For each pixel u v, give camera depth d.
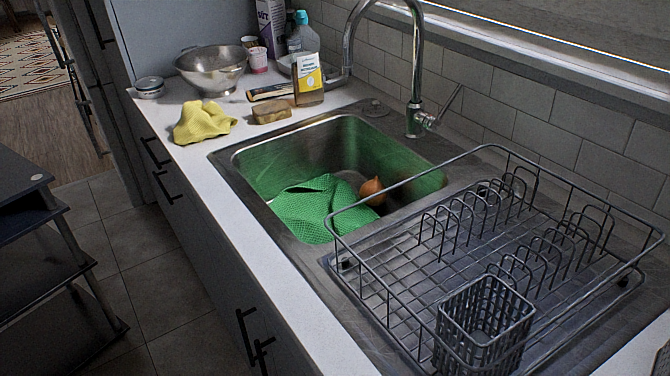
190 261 1.952
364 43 1.343
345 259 0.787
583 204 0.890
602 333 0.658
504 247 0.815
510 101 0.970
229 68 1.297
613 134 0.806
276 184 1.223
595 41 0.861
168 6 1.422
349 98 1.322
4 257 1.609
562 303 0.690
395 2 1.207
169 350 1.733
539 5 0.909
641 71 0.784
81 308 1.862
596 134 0.833
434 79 1.144
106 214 2.425
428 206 0.883
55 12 1.817
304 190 1.260
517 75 0.931
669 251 0.780
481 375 0.541
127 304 1.924
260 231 0.880
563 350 0.644
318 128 1.221
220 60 1.458
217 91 1.358
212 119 1.218
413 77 1.041
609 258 0.779
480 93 1.033
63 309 1.863
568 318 0.668
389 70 1.287
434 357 0.604
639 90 0.731
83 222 2.382
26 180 1.350
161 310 1.888
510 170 0.994
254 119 1.251
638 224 0.826
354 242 0.814
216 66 1.458
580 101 0.836
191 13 1.468
